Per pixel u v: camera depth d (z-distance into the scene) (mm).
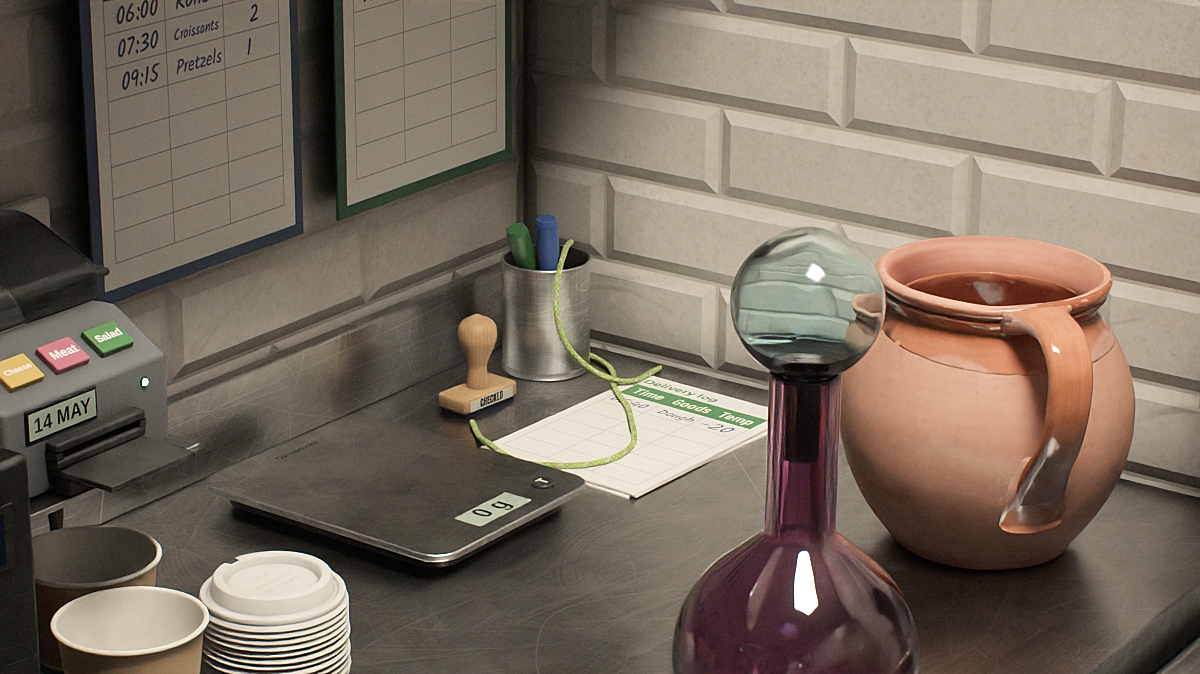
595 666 1816
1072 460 1871
